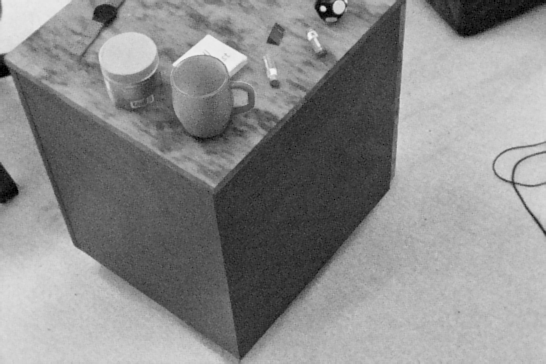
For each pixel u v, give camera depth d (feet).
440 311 6.530
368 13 5.366
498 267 6.684
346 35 5.288
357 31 5.300
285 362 6.392
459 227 6.871
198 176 4.842
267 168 5.186
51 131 5.612
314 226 6.074
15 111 7.640
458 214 6.928
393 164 6.661
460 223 6.888
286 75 5.159
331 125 5.557
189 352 6.465
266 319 6.190
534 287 6.587
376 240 6.850
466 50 7.736
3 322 6.653
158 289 6.249
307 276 6.388
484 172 7.108
